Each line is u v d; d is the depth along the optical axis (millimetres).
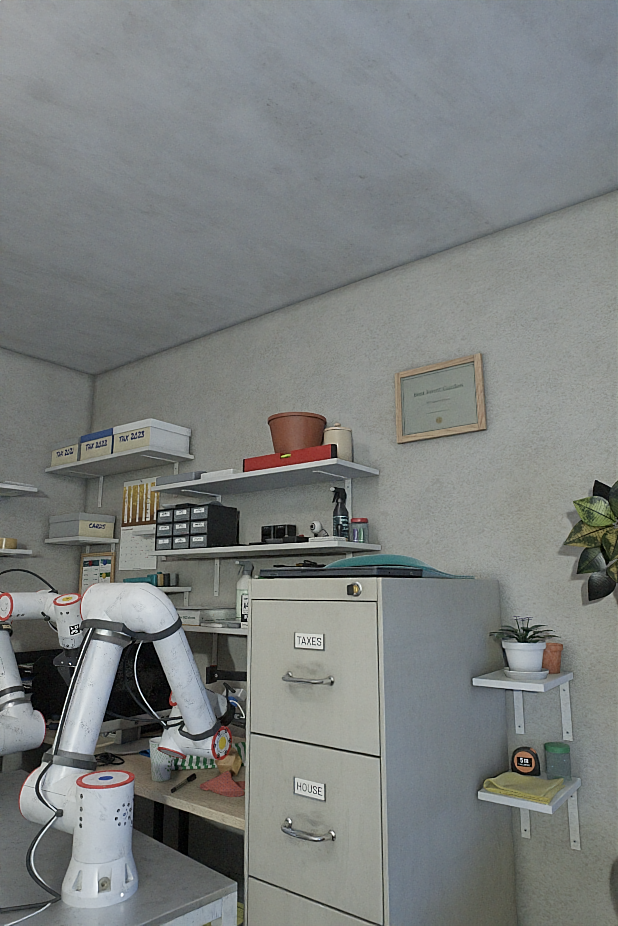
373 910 1165
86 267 2207
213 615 2261
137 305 2510
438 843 1326
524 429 1833
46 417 3094
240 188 1770
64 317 2618
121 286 2350
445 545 1931
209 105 1460
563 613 1685
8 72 1357
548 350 1825
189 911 1164
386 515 2080
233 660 2403
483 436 1910
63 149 1605
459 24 1245
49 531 2993
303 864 1276
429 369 2040
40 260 2157
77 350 2987
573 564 1689
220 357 2731
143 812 2582
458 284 2048
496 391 1907
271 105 1461
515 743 1708
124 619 1414
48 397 3116
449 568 1911
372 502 2123
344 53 1315
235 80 1387
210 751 1491
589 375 1741
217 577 2521
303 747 1322
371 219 1923
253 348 2609
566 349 1793
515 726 1711
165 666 1445
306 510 2296
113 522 2987
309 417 2140
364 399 2212
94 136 1559
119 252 2109
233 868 2243
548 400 1802
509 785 1506
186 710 1474
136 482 2959
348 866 1212
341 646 1303
